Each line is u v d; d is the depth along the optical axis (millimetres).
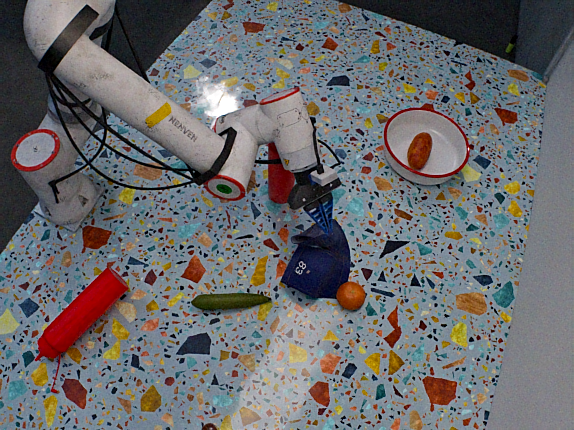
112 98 670
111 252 1048
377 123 1277
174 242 1069
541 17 2166
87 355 927
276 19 1490
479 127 1293
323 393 917
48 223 1077
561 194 986
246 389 914
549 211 1027
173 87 1313
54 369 907
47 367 908
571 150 1011
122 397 890
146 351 940
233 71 1355
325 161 1202
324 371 939
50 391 883
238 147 819
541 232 1031
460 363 956
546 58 1883
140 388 902
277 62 1382
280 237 1088
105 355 930
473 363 956
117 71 661
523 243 1109
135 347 943
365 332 984
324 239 932
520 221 1141
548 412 670
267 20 1485
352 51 1424
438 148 1242
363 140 1244
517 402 798
